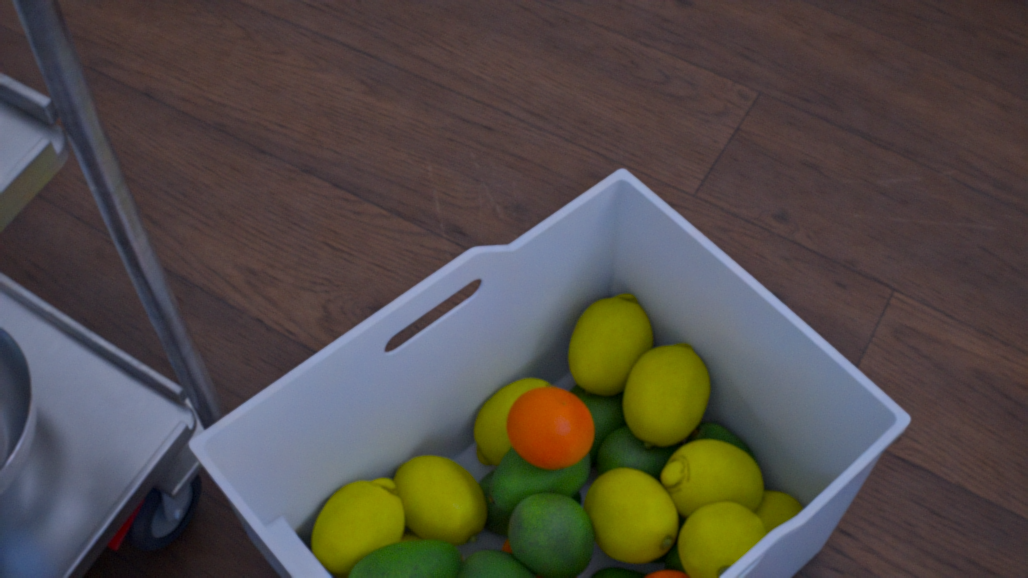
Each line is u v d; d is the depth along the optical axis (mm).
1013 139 1398
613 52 1472
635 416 1045
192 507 1111
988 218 1328
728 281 974
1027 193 1349
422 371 1000
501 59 1465
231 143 1393
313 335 1244
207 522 1125
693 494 1000
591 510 1011
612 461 1072
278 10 1521
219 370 1221
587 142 1389
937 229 1319
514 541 975
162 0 1540
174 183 1360
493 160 1374
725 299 994
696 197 1344
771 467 1094
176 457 1011
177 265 1295
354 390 944
